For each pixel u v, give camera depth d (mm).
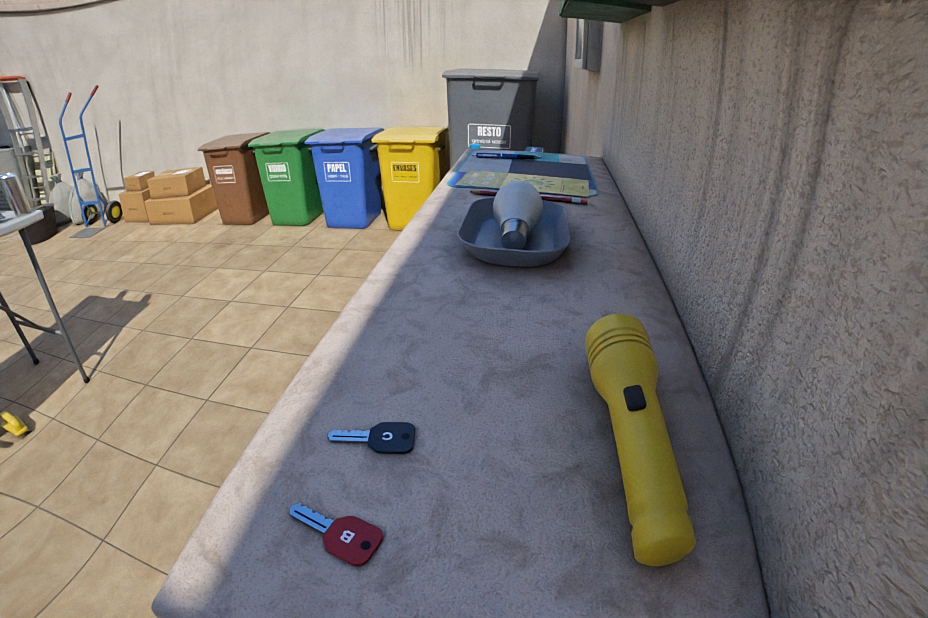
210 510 207
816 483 147
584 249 497
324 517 209
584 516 213
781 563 156
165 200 2972
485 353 333
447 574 187
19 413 1271
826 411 152
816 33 151
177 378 1555
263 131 3042
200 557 181
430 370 316
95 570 828
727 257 285
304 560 189
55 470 1077
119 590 797
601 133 952
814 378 167
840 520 123
